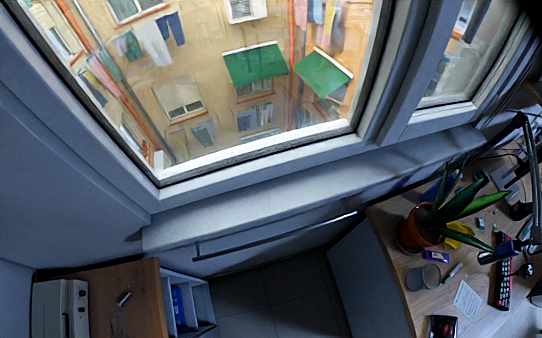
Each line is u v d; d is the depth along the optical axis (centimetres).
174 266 86.7
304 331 105.7
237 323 118.0
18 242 40.4
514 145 45.1
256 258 106.8
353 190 38.2
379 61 23.0
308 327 106.2
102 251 55.7
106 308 53.5
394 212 58.4
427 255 47.5
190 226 43.3
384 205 60.6
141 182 36.3
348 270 92.2
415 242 44.5
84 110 22.9
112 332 49.4
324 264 121.8
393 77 22.9
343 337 96.9
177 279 91.5
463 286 37.9
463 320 32.9
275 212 40.2
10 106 14.7
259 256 103.7
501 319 24.5
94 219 38.7
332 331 100.8
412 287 45.5
